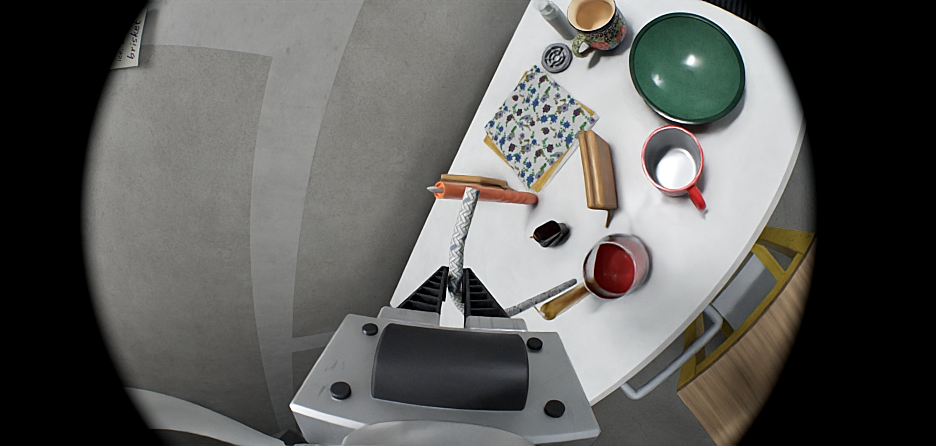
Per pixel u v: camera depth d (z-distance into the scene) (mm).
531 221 509
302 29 407
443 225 694
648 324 338
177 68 296
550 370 80
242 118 440
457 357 71
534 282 501
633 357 349
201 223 492
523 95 512
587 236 426
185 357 636
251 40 362
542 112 482
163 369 584
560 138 457
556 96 459
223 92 385
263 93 439
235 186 508
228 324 697
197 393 760
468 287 159
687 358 292
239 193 523
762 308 216
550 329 470
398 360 69
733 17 195
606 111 394
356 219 779
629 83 358
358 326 97
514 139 532
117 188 302
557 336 99
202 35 295
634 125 360
